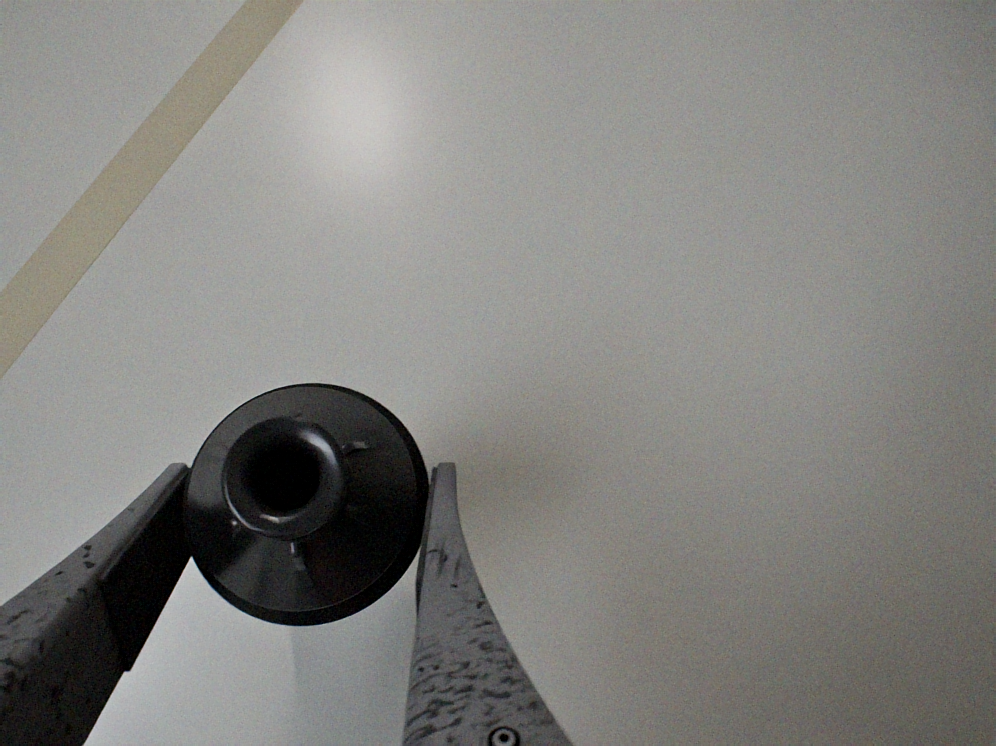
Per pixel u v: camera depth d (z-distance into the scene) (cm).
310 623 13.1
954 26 41.2
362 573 12.5
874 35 40.0
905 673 30.2
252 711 26.0
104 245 29.9
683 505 30.7
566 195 34.0
